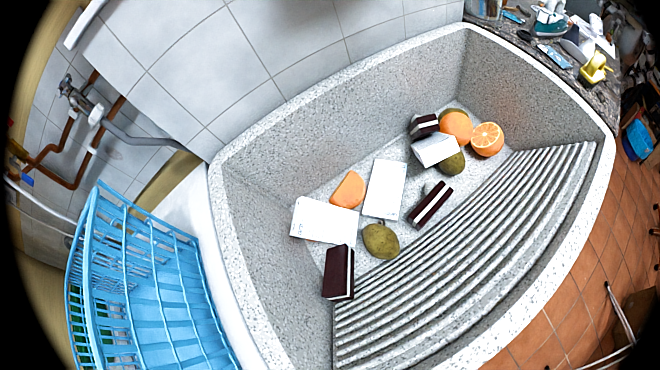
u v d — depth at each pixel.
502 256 0.210
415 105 0.509
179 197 0.374
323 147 0.453
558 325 0.464
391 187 0.480
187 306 0.187
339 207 0.459
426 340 0.176
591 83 0.178
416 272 0.319
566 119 0.246
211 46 0.213
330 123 0.409
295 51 0.294
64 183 0.153
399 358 0.170
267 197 0.465
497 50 0.331
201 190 0.360
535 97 0.304
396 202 0.460
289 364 0.162
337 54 0.337
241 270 0.232
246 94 0.306
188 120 0.272
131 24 0.111
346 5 0.264
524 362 0.450
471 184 0.463
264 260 0.285
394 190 0.475
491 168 0.463
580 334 0.332
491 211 0.326
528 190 0.283
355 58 0.362
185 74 0.217
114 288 0.239
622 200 0.506
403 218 0.474
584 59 0.212
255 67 0.279
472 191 0.454
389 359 0.176
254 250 0.278
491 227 0.281
